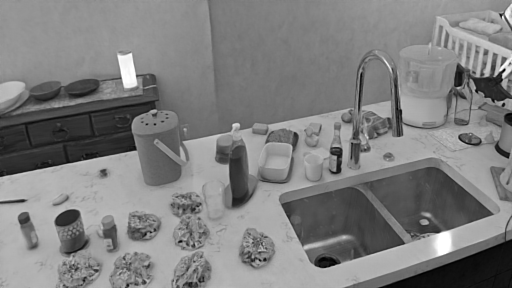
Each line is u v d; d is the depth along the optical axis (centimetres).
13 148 244.3
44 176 164.7
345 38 378.1
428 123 184.3
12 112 245.2
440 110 184.2
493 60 350.5
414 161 163.3
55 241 130.7
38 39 268.7
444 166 162.5
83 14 272.1
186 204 138.3
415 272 117.9
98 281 115.6
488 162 159.7
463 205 154.4
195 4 292.7
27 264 121.9
